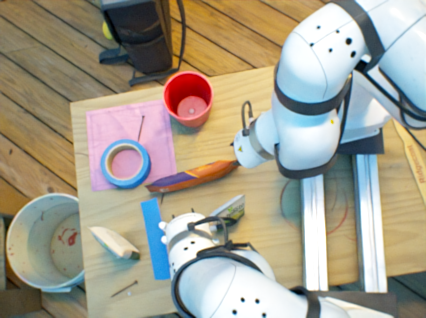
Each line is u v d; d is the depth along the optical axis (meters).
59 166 1.822
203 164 0.949
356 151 0.884
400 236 0.878
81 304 1.667
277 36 1.904
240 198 0.741
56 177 1.810
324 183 0.918
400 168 0.914
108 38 1.944
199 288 0.444
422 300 1.579
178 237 0.674
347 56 0.445
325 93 0.481
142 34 1.531
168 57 1.799
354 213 0.897
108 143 0.977
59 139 1.854
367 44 0.444
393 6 0.442
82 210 0.943
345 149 0.886
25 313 1.541
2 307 1.401
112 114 0.995
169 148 0.963
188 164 0.952
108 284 0.897
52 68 1.947
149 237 0.915
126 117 0.990
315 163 0.601
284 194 0.918
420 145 0.900
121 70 1.919
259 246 0.894
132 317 0.876
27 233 1.490
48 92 1.916
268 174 0.932
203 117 0.904
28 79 1.941
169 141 0.967
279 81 0.516
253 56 1.888
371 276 0.824
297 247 0.888
